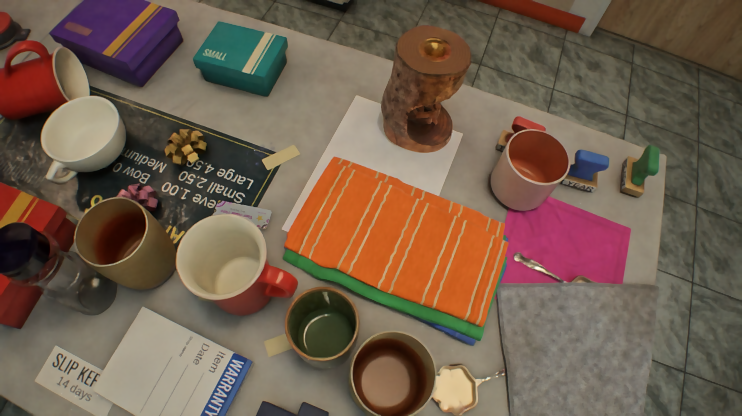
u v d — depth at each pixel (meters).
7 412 1.250
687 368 1.399
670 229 1.621
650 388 1.368
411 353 0.472
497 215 0.585
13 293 0.463
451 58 0.499
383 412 0.468
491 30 2.028
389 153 0.619
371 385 0.483
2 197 0.497
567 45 2.013
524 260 0.556
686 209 1.662
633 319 0.526
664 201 1.673
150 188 0.565
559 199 0.600
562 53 1.988
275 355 0.498
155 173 0.591
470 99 0.668
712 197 1.692
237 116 0.636
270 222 0.567
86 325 0.500
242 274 0.529
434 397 0.485
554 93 1.880
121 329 0.501
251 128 0.628
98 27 0.627
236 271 0.531
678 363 1.405
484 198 0.596
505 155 0.534
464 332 0.500
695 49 1.950
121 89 0.651
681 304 1.495
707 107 1.899
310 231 0.546
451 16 2.055
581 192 0.606
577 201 0.600
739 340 1.444
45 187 0.575
